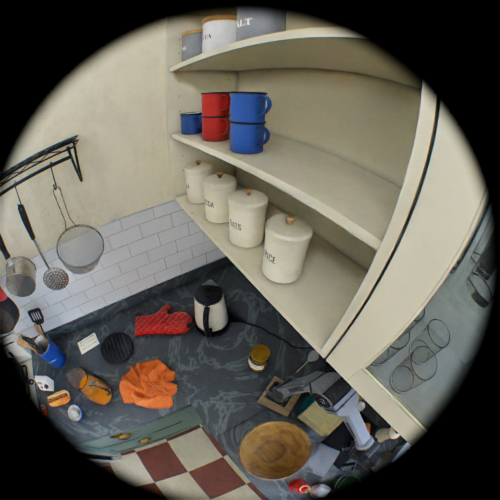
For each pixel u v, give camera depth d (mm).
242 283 1275
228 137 615
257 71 619
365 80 356
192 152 843
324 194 347
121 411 689
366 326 309
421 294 211
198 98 703
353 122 457
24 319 715
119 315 1067
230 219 648
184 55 488
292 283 578
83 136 560
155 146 757
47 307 793
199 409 750
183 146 805
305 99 539
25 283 473
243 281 1287
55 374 732
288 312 510
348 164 504
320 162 486
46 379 643
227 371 890
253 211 596
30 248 625
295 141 649
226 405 771
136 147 715
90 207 735
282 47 268
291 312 510
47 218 628
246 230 637
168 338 996
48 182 562
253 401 787
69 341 897
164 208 938
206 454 1174
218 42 374
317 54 278
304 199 352
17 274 431
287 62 420
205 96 510
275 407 756
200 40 444
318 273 606
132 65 490
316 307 520
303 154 528
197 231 1117
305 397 767
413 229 200
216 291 940
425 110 126
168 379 838
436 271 186
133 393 742
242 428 695
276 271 554
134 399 718
